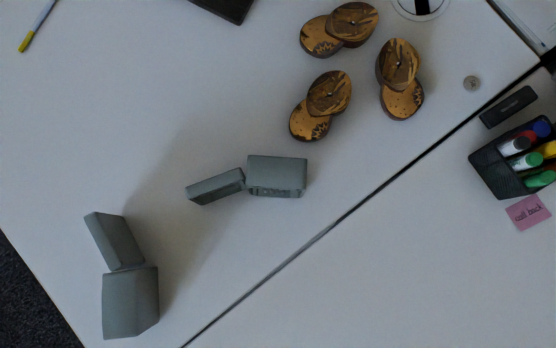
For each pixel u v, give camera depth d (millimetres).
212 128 816
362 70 825
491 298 769
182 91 826
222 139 813
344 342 763
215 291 779
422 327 764
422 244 782
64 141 818
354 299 772
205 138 814
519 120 806
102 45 840
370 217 789
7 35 845
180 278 783
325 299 773
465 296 770
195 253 788
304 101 799
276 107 819
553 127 705
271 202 797
